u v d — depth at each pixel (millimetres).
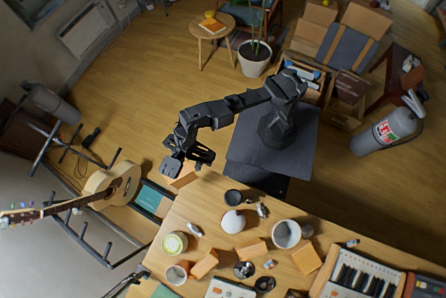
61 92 1865
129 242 1254
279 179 1442
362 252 603
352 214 1306
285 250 642
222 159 1540
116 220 1424
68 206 783
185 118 407
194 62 1903
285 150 895
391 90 1114
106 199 1089
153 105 1760
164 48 2020
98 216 1347
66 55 1723
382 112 1577
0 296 306
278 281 604
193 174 595
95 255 692
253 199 717
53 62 1612
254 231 676
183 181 600
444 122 1480
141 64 1964
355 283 528
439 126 1471
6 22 998
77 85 1972
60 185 1428
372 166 1416
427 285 453
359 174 1406
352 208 1322
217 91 1757
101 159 1611
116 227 1348
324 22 1495
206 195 734
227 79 1797
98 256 693
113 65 2012
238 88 1753
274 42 1929
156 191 1395
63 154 1637
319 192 1393
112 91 1872
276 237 659
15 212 524
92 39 1857
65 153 1652
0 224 457
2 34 1014
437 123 1485
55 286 481
